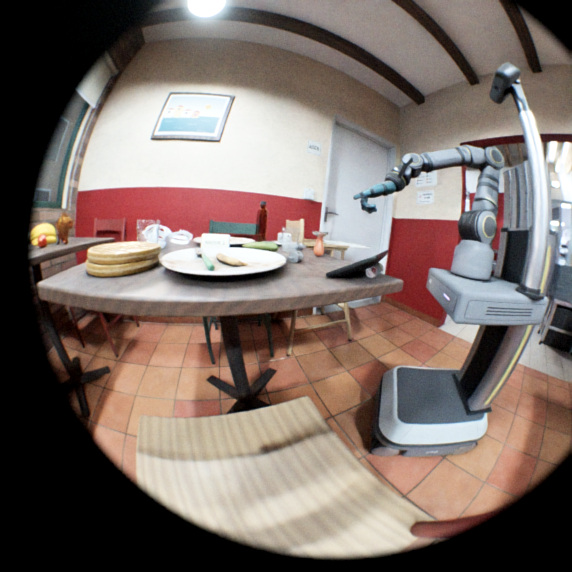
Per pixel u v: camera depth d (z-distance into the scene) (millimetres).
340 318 1624
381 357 1064
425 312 1629
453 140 1296
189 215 958
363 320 1623
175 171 829
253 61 849
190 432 128
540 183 211
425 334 1368
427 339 1284
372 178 1892
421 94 1432
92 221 430
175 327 917
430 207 1618
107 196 502
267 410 250
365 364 988
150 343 639
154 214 797
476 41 406
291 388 729
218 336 1010
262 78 959
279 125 1167
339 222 1757
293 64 1042
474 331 1344
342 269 318
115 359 336
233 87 865
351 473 130
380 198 2001
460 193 1321
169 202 852
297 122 1237
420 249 1732
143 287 139
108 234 559
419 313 1692
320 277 334
